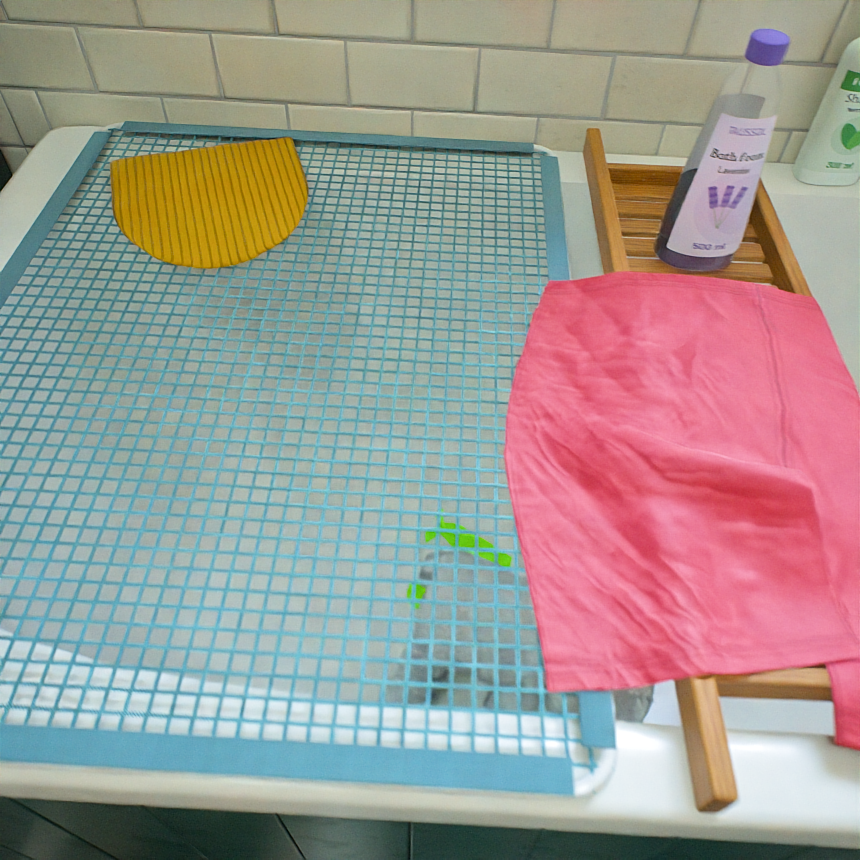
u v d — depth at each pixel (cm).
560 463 58.2
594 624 49.7
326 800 44.0
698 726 43.8
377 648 94.4
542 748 45.0
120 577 86.1
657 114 86.9
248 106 88.6
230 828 59.3
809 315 66.3
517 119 88.2
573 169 87.8
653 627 48.3
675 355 62.1
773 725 89.8
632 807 43.8
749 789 44.6
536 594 51.3
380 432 114.2
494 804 43.8
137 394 62.1
